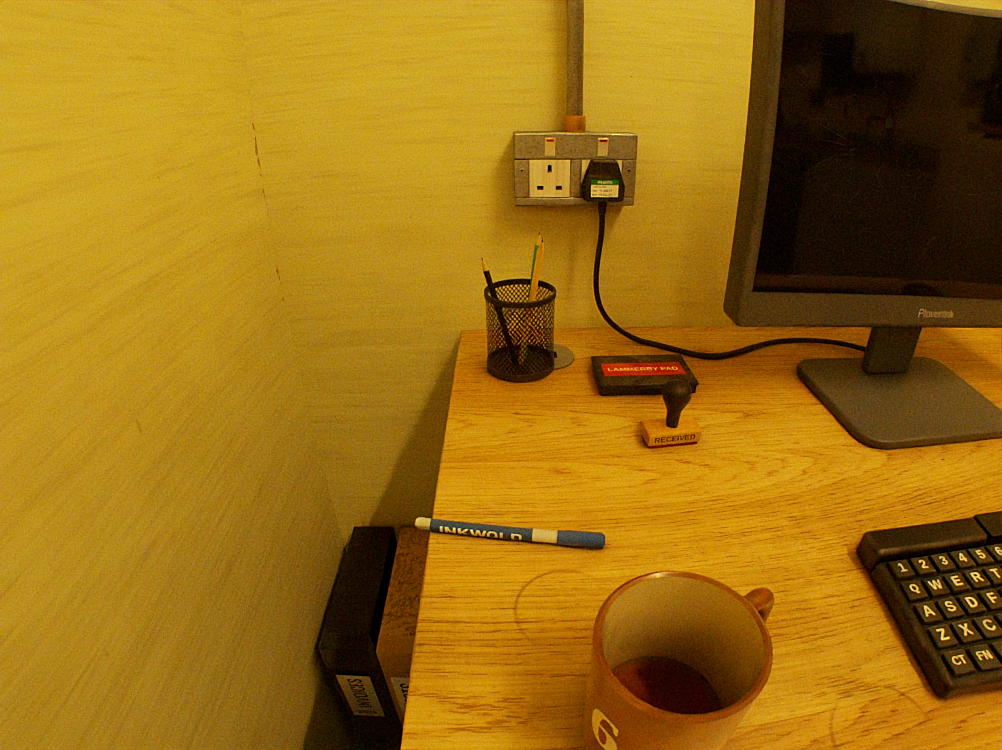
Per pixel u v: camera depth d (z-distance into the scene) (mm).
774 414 544
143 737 349
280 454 701
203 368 512
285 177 644
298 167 639
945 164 421
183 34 433
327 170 642
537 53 582
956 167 422
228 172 554
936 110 397
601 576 367
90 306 344
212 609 493
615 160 606
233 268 577
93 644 316
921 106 397
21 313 276
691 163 647
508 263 709
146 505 405
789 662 293
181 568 448
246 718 525
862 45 374
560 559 382
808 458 475
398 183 654
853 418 510
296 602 716
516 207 673
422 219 677
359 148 631
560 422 541
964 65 376
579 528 410
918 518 391
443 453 499
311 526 801
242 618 554
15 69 257
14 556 259
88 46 313
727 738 208
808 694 271
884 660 282
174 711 397
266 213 661
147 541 401
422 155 638
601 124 624
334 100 601
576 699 284
